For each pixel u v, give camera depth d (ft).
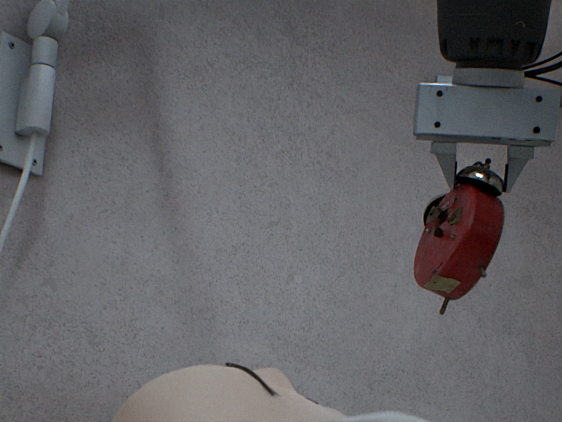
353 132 6.381
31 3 5.162
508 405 6.996
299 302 6.003
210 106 5.755
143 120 5.487
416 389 6.497
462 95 4.500
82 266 5.195
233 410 3.193
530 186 7.350
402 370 6.441
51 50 4.994
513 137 4.511
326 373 6.074
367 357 6.277
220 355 5.640
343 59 6.388
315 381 6.019
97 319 5.217
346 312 6.210
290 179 6.048
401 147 6.617
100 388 5.191
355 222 6.321
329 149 6.251
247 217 5.836
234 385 3.249
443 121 4.515
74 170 5.218
